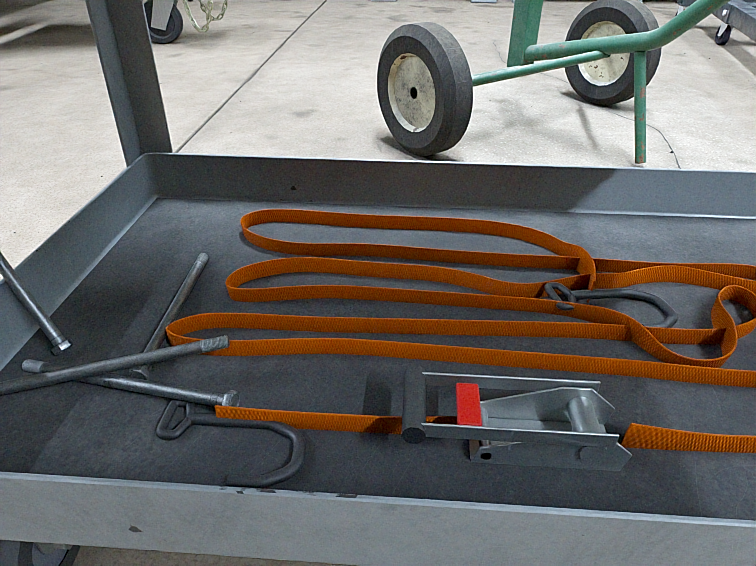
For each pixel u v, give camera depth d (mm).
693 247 648
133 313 541
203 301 558
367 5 2933
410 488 383
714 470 396
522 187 710
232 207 726
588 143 1307
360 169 712
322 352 494
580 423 398
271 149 1268
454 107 1094
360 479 389
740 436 400
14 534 351
